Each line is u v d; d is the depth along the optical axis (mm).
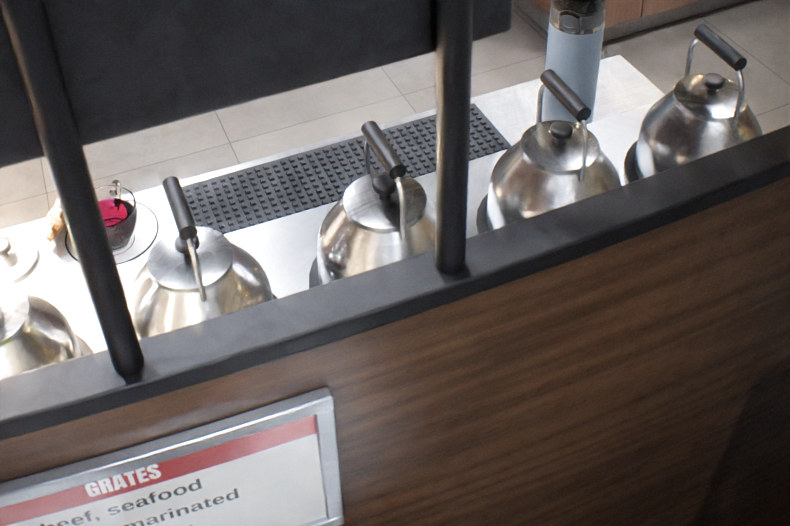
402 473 773
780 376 926
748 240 752
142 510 680
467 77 561
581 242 667
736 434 968
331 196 1354
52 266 1301
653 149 1162
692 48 1159
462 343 696
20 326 953
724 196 697
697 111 1117
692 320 792
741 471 1039
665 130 1149
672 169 715
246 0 513
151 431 642
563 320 722
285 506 734
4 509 634
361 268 1030
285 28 530
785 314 851
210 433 646
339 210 1072
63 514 656
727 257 755
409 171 1377
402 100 3043
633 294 736
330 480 722
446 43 546
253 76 541
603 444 865
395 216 1028
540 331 720
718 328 816
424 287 648
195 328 640
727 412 926
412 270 662
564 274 689
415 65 3201
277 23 527
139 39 505
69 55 498
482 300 674
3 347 942
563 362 757
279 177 1400
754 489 1094
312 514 754
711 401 896
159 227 1346
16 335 950
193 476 674
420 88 3087
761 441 1009
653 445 906
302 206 1344
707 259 746
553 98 1361
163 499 680
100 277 557
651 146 1165
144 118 533
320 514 758
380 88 3112
